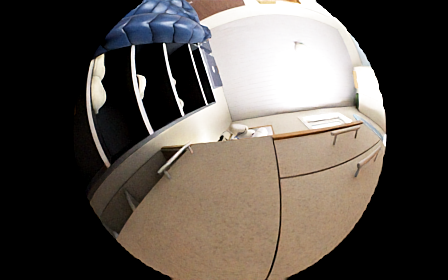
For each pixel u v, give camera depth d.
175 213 0.123
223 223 0.102
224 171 0.214
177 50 0.508
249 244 0.062
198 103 0.680
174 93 0.402
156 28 0.102
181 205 0.142
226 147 0.311
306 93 1.395
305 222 0.067
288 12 0.499
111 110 0.234
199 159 0.287
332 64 0.815
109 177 0.177
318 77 1.138
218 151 0.302
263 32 1.071
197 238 0.078
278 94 1.602
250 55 1.400
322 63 0.943
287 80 1.423
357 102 0.607
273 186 0.140
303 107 1.537
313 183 0.121
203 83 0.766
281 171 0.184
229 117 2.005
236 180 0.180
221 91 1.787
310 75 1.198
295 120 1.311
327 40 0.525
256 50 1.319
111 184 0.173
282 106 1.679
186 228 0.094
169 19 0.100
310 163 0.164
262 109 1.828
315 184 0.116
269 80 1.535
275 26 0.909
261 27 1.014
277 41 1.097
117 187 0.206
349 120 0.672
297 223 0.073
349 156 0.101
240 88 1.760
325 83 1.119
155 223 0.092
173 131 0.717
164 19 0.088
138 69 0.365
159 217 0.109
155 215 0.111
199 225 0.101
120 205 0.149
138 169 0.353
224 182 0.183
